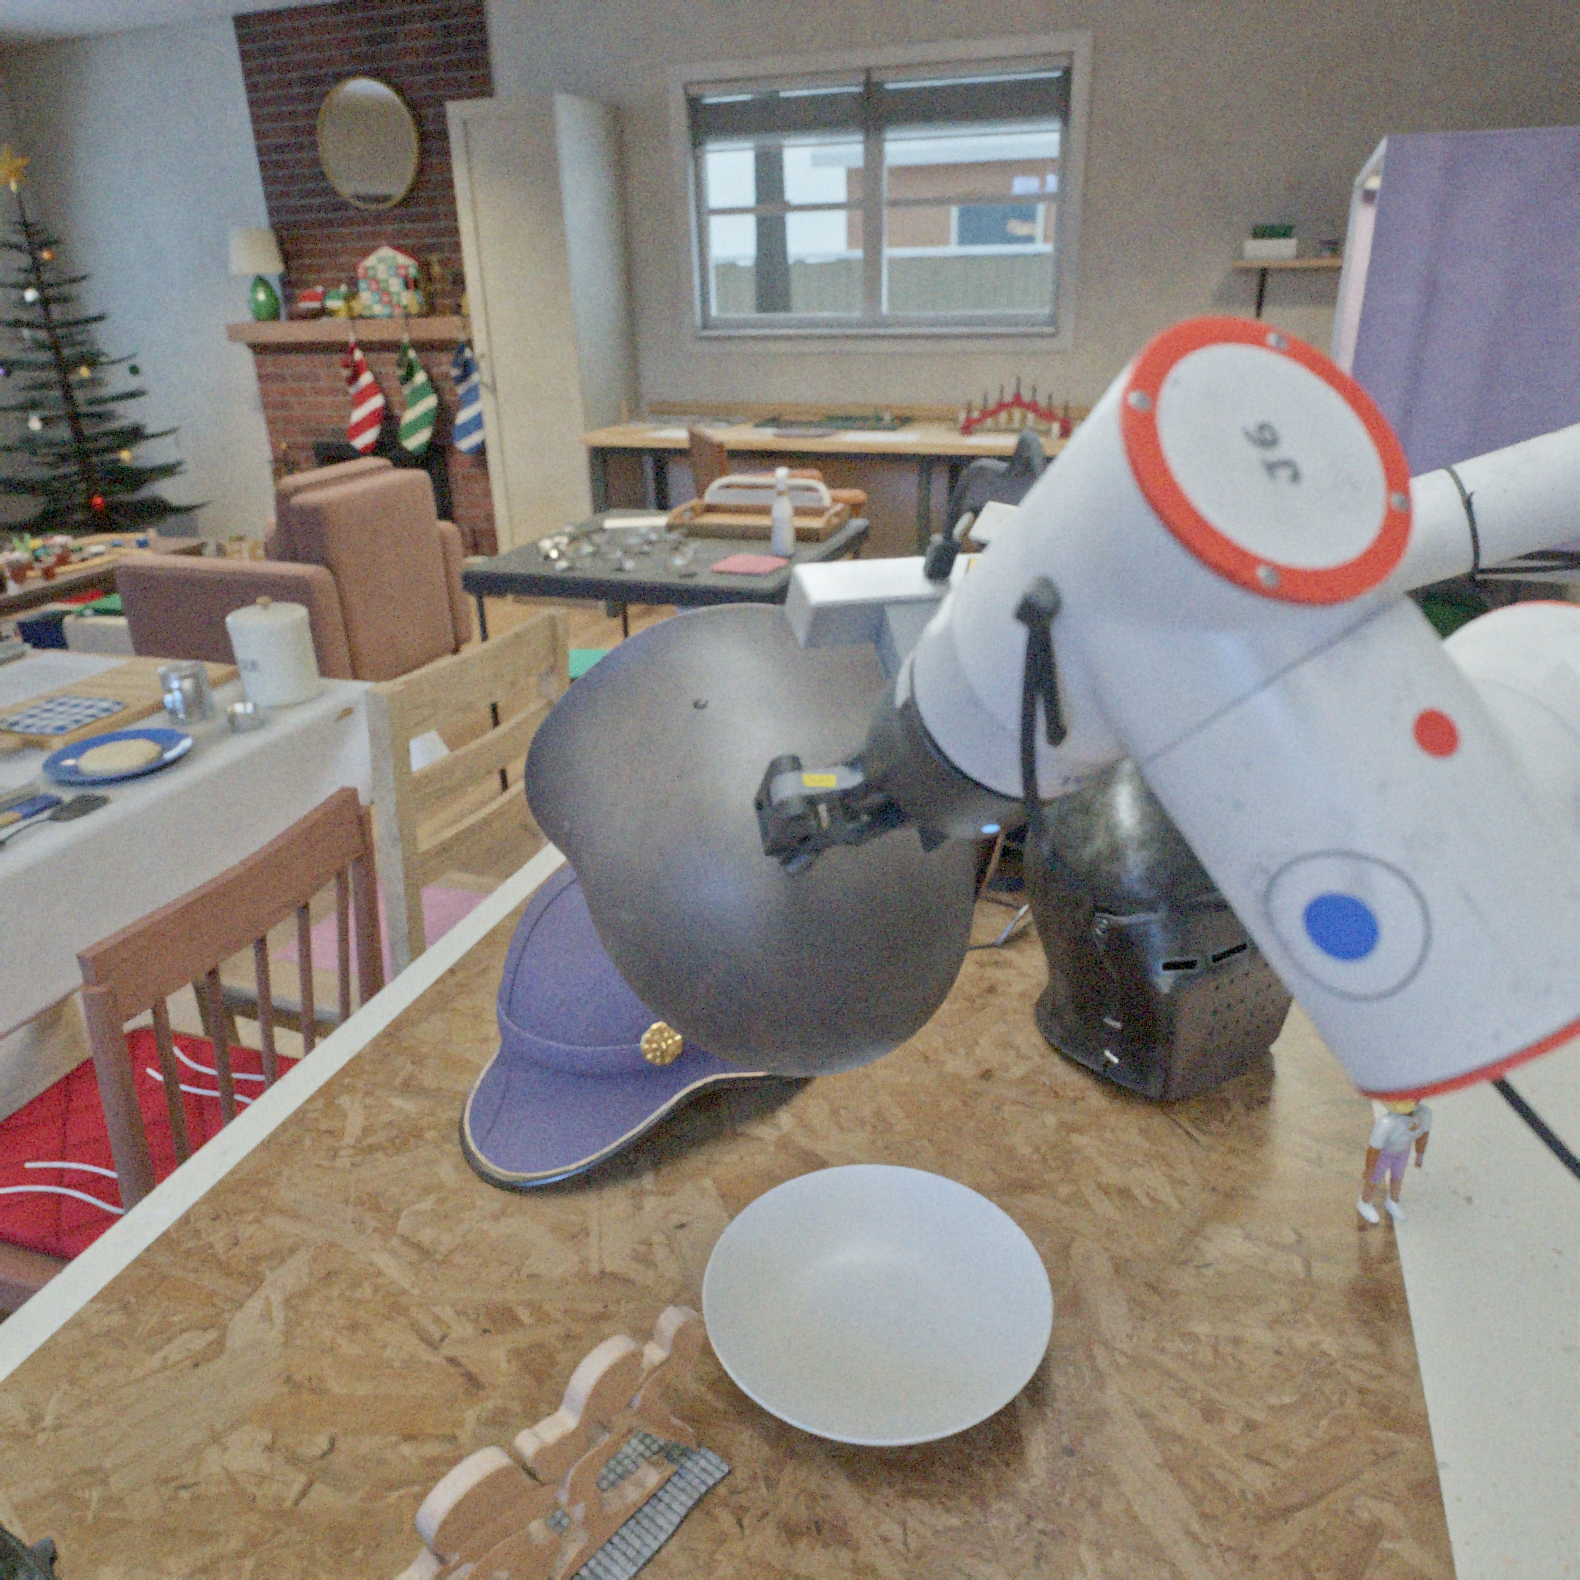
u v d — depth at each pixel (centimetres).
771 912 54.9
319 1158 95.9
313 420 573.2
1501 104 397.4
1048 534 29.9
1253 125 423.7
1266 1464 69.2
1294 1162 92.7
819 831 49.8
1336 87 411.0
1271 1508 66.7
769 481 375.0
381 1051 109.2
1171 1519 66.3
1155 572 27.0
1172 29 420.2
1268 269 440.3
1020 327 484.3
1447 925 26.0
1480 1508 66.3
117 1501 68.6
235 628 186.4
